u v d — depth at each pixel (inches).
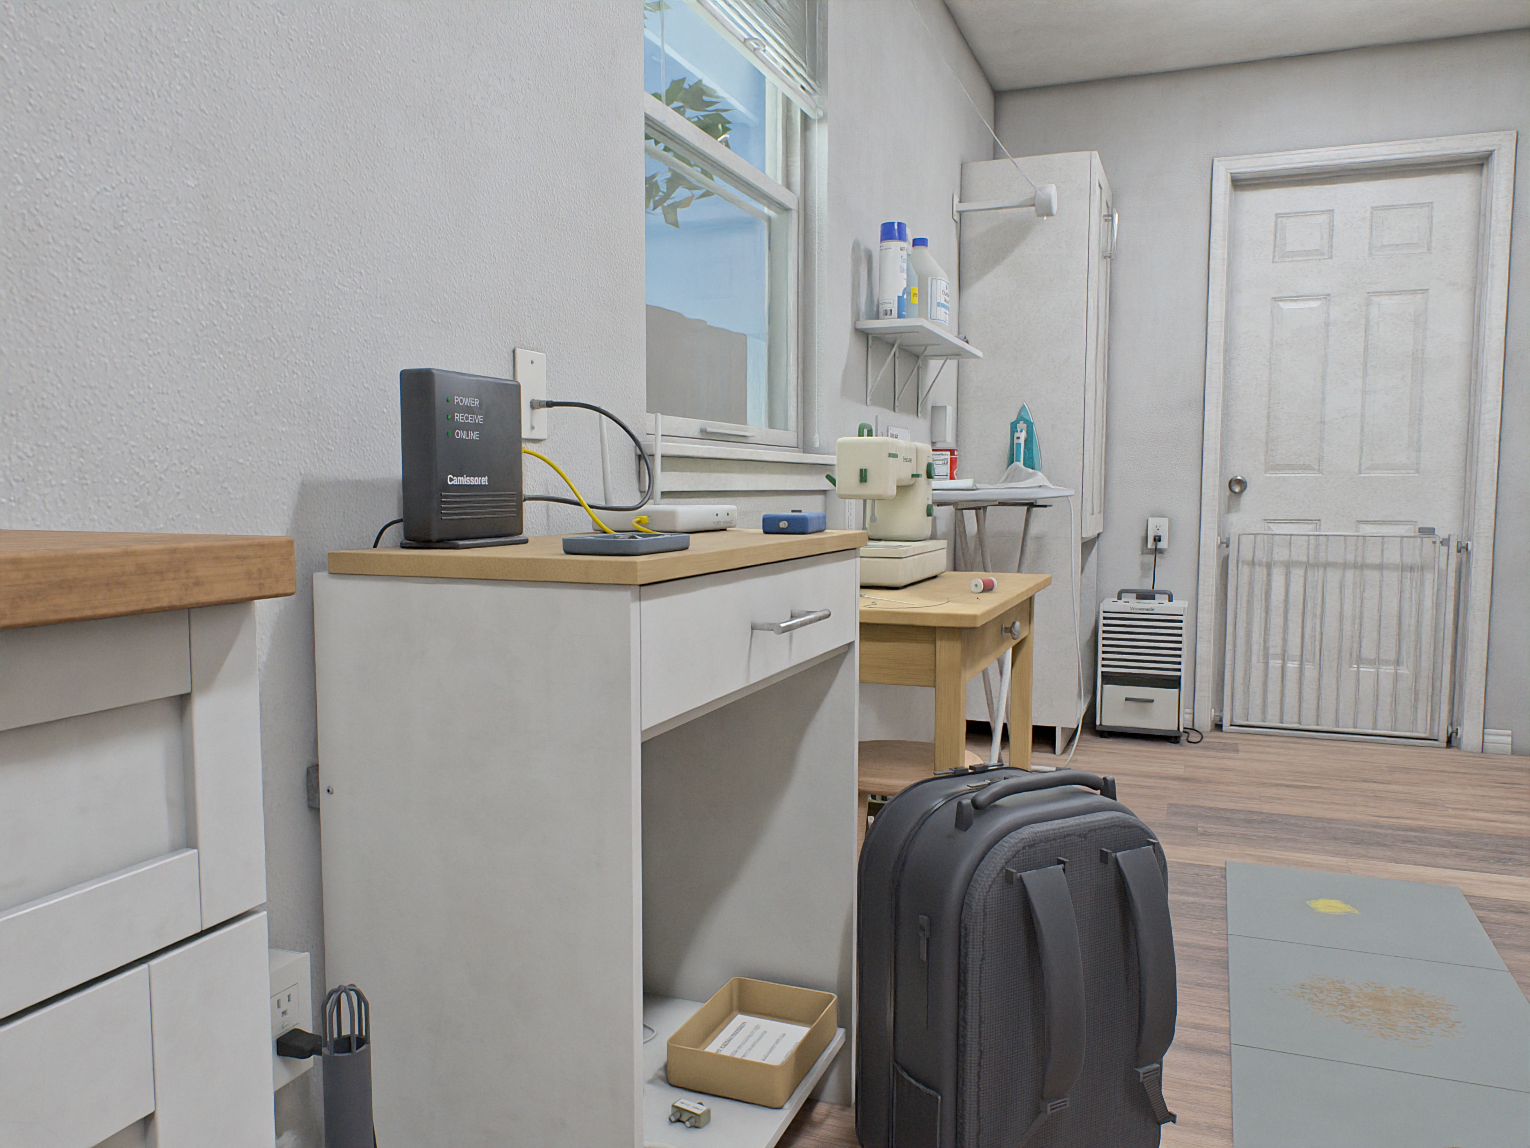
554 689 41.06
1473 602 156.50
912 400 133.75
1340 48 156.64
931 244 139.91
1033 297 151.88
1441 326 159.24
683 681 43.89
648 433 77.04
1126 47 156.46
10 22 33.53
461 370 54.01
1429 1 141.40
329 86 45.49
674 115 79.04
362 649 44.03
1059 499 152.72
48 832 18.95
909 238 115.83
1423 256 159.36
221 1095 22.11
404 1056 44.87
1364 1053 73.50
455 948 43.56
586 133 63.83
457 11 52.85
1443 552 161.32
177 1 38.81
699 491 79.37
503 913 42.63
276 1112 44.66
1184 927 94.92
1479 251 155.73
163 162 38.51
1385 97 155.93
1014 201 147.74
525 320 58.84
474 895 43.04
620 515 59.52
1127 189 168.71
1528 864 110.96
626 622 39.78
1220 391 165.92
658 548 42.85
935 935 53.68
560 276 61.81
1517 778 143.67
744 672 49.62
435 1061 44.33
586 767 40.83
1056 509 152.97
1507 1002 80.82
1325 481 166.01
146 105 37.83
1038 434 153.04
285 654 44.31
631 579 39.31
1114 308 170.67
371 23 47.59
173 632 20.75
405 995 44.61
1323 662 167.99
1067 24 148.71
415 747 43.49
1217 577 171.01
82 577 17.96
